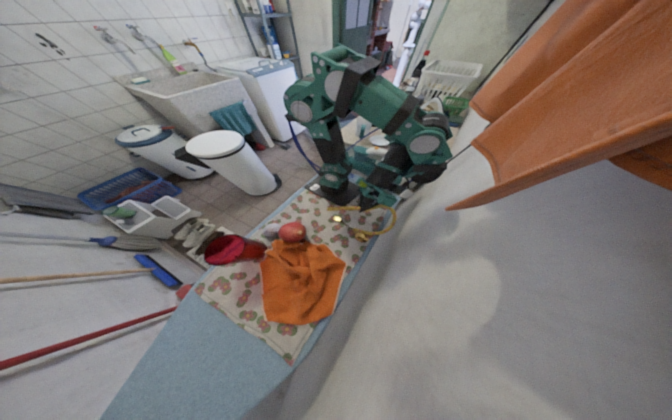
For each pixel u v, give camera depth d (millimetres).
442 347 150
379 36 3619
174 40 1159
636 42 58
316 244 394
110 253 793
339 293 335
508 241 158
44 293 480
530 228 147
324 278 340
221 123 1245
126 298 598
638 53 57
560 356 87
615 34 62
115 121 1152
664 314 70
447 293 186
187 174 1461
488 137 114
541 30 121
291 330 295
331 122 280
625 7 81
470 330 138
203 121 1182
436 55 973
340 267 363
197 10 1167
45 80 877
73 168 1120
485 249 177
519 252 142
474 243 198
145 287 694
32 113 899
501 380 102
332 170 352
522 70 125
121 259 791
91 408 323
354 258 378
